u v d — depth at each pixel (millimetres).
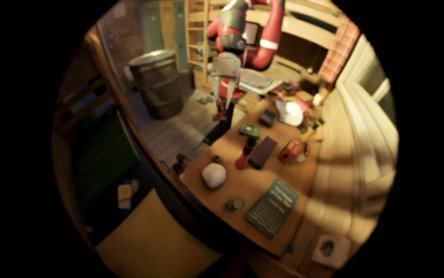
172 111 1537
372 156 133
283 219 299
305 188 382
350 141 287
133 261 270
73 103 599
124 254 273
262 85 1442
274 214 310
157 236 382
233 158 445
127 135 837
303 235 242
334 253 92
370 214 89
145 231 383
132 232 357
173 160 1209
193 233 513
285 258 219
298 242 235
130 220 404
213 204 338
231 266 326
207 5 807
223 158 442
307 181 400
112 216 461
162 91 1222
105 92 907
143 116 1582
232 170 415
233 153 459
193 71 1823
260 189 378
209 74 1714
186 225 536
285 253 239
